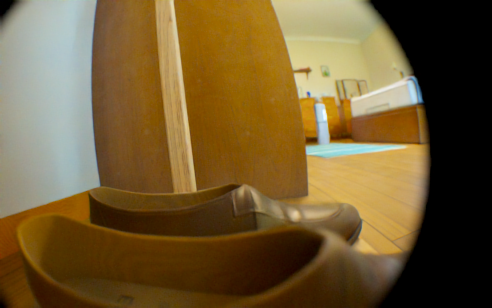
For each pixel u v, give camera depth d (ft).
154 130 1.947
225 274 0.351
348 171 2.293
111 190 0.739
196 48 1.793
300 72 13.546
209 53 1.772
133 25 1.911
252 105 1.735
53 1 1.300
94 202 0.595
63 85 1.658
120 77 1.986
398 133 4.449
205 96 1.817
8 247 0.905
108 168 2.094
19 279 0.661
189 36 1.796
